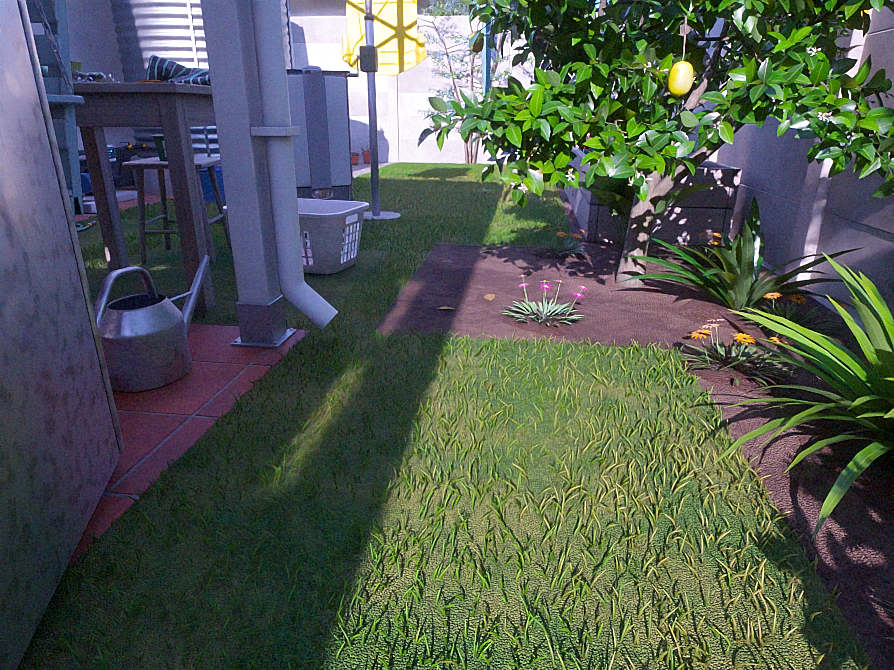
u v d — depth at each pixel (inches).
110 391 43.14
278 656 29.96
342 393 58.11
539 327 75.50
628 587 34.52
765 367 62.61
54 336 34.39
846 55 83.29
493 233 133.73
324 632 31.37
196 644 30.60
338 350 68.07
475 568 35.56
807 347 46.12
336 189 134.99
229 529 38.67
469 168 293.23
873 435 50.51
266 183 65.86
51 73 61.33
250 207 64.26
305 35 315.74
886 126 57.57
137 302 61.93
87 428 38.18
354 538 38.32
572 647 30.60
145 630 31.40
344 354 67.08
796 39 59.43
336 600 32.87
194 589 34.13
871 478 44.57
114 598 33.45
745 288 79.91
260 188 64.45
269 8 57.51
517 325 76.67
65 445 34.62
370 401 56.55
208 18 57.90
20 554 28.47
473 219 148.23
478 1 60.31
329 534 38.66
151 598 33.20
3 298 28.93
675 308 84.52
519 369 63.90
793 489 43.71
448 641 30.89
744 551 37.44
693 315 80.88
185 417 53.25
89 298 40.52
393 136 326.81
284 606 33.00
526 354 67.27
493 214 161.00
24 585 28.60
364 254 115.36
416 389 57.40
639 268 94.20
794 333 46.70
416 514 40.66
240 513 40.62
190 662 29.60
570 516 40.58
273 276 69.05
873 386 43.71
